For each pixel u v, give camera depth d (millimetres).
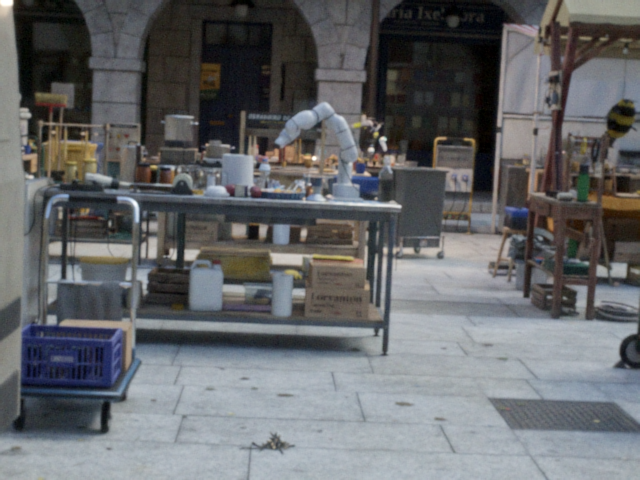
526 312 8857
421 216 11948
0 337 3663
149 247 11914
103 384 4943
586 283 8594
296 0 17411
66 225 7417
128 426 5120
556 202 8613
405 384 6212
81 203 6807
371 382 6220
